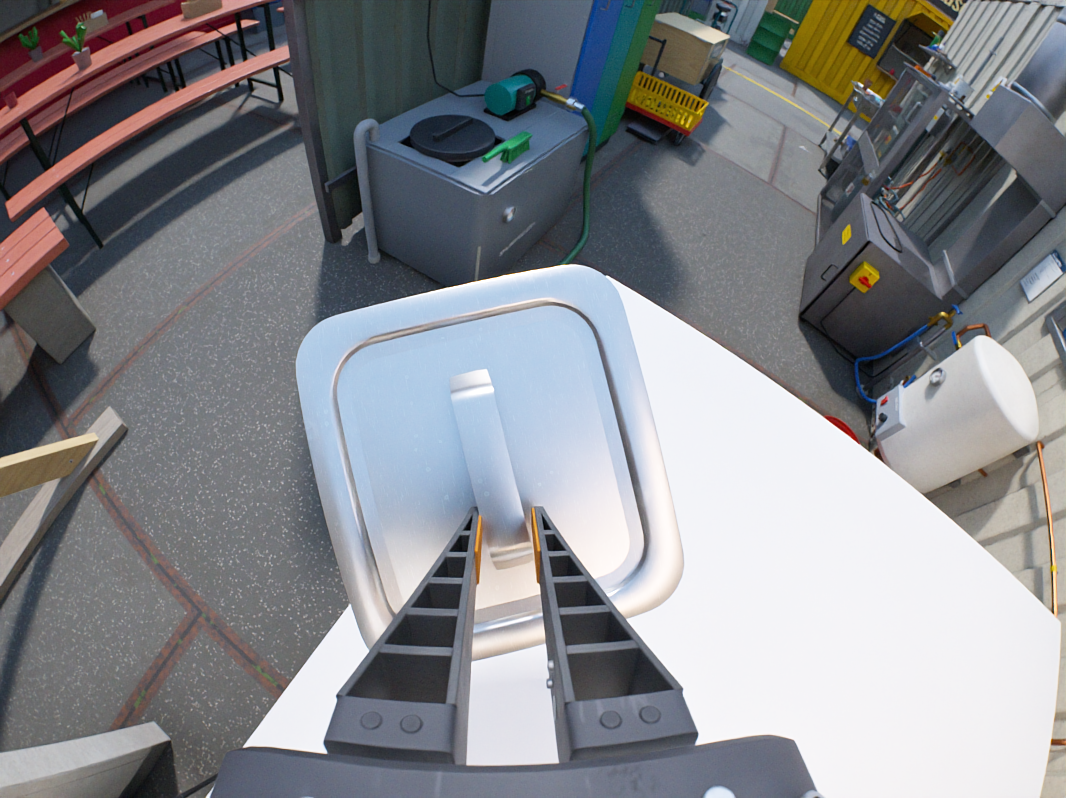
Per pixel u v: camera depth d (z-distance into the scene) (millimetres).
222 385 1328
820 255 2093
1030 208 983
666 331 577
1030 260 1028
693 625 390
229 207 1761
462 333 201
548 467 199
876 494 512
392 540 187
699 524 447
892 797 293
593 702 79
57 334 1118
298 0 853
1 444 958
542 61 1582
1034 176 886
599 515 199
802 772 53
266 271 1604
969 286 1369
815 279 2008
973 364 868
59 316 1099
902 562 464
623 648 97
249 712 866
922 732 339
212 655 916
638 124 2774
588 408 204
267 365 1402
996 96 945
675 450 488
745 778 52
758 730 339
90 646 792
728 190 2620
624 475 202
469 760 296
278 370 1402
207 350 1379
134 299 1412
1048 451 758
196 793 689
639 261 2020
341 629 334
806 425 546
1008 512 822
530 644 183
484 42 1687
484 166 1290
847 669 380
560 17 1386
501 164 1311
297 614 1043
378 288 1657
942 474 1012
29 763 295
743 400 544
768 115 3886
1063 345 789
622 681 100
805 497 488
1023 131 819
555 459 200
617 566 198
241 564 1070
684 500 458
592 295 204
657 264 2036
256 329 1463
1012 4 1178
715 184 2621
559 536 156
